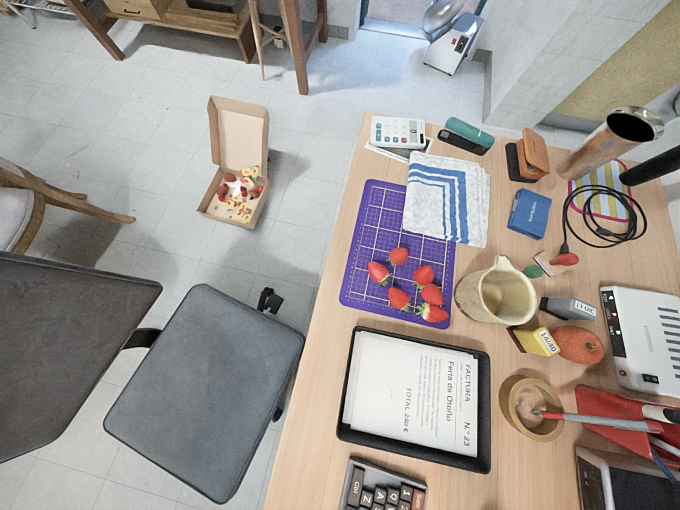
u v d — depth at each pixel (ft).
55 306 1.377
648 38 3.239
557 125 4.948
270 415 2.072
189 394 2.124
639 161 1.944
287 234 4.177
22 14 5.598
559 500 1.150
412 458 1.198
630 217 1.606
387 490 1.119
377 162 1.763
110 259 4.010
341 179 4.542
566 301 1.286
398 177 1.723
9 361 1.287
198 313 2.319
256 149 4.044
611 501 1.026
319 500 1.143
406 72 5.464
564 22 3.227
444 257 1.523
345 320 1.406
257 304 3.793
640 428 0.979
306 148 4.766
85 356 1.642
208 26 4.896
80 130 4.867
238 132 3.967
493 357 1.349
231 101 3.644
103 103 5.101
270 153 4.721
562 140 4.877
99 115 4.995
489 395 1.205
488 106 4.876
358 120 5.004
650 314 1.323
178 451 1.975
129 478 3.084
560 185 1.712
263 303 3.492
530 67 3.821
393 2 6.283
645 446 0.976
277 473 1.175
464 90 5.299
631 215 1.607
